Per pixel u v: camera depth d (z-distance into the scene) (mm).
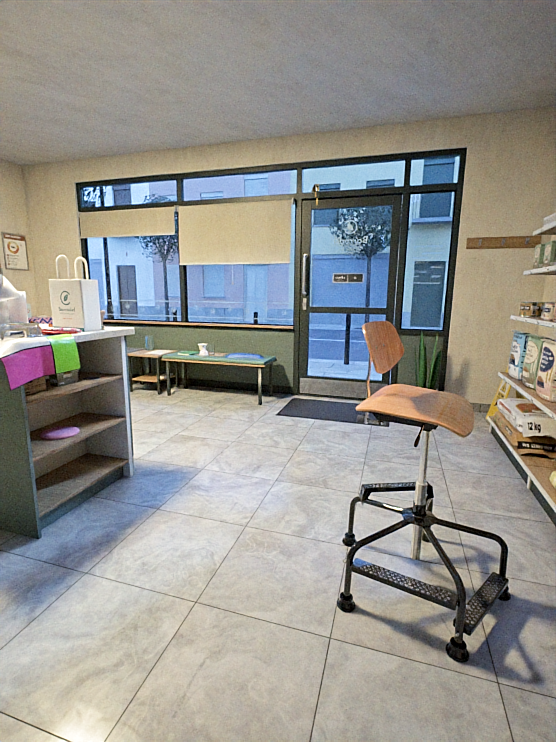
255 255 4161
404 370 4002
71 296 2015
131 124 3660
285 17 2226
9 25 2317
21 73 2825
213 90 3033
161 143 4117
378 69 2728
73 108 3354
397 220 3765
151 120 3571
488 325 3665
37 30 2358
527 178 3370
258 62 2661
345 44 2460
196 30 2344
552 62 2626
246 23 2278
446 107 3268
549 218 2706
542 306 2870
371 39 2409
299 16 2217
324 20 2247
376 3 2112
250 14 2205
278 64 2681
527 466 2272
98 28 2335
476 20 2234
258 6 2143
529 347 2616
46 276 5091
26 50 2555
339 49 2511
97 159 4563
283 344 4337
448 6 2128
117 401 2312
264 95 3101
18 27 2333
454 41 2420
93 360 2310
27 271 5055
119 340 2229
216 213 4216
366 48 2498
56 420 2215
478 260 3592
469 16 2203
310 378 4311
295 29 2326
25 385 1782
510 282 3548
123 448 2363
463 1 2091
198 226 4298
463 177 3531
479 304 3655
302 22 2265
